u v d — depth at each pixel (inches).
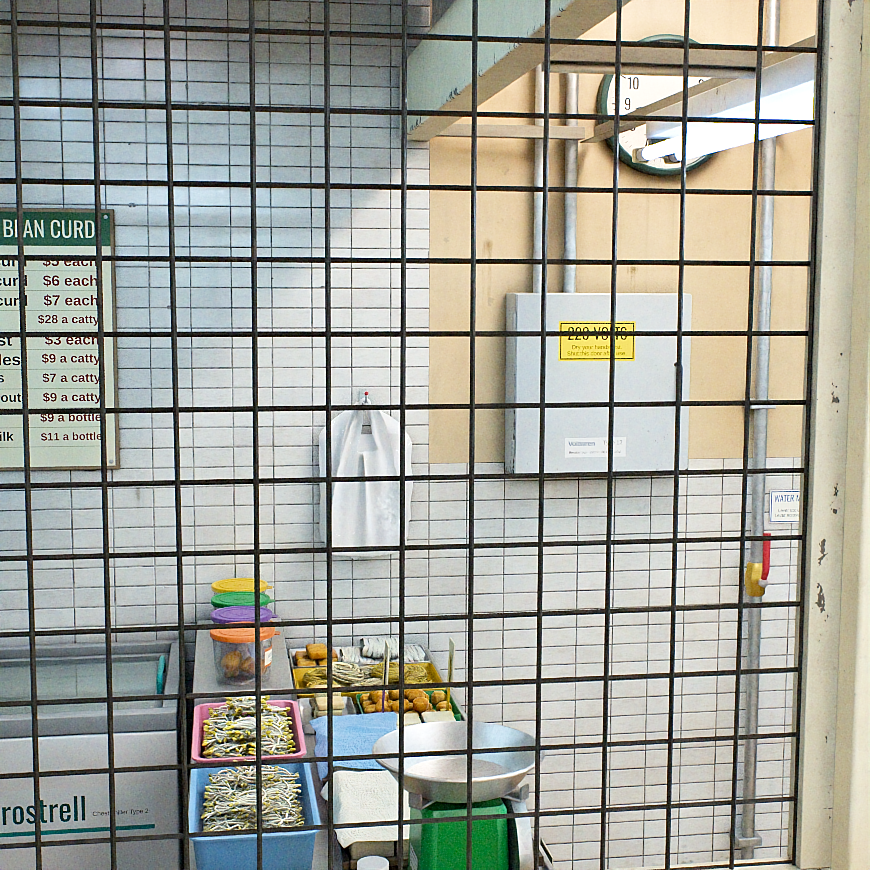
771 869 39.57
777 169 139.46
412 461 136.60
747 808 143.96
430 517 137.55
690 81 135.69
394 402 135.63
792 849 39.84
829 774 39.34
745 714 143.58
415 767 81.02
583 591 141.10
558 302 132.37
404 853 85.38
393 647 131.98
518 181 135.20
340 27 130.70
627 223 137.50
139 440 131.94
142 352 131.05
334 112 35.45
